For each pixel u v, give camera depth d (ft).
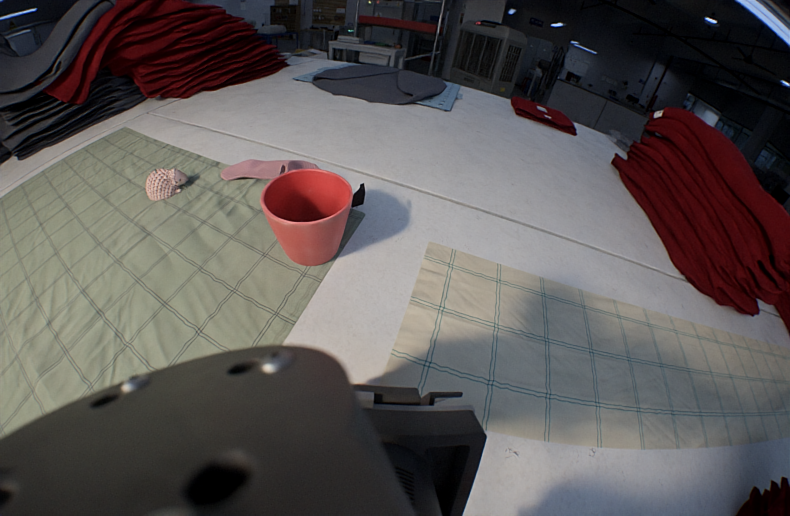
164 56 2.293
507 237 1.376
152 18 1.964
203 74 2.831
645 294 1.100
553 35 22.345
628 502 0.357
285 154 1.780
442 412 0.338
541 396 0.710
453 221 1.430
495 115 3.310
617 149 3.397
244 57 3.198
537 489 0.465
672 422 0.535
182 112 2.274
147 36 1.938
